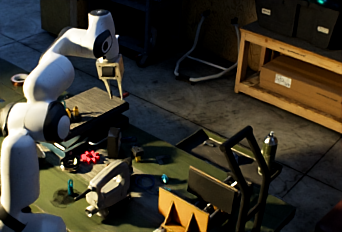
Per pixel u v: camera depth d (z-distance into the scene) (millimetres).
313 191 2983
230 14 4360
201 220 1724
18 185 1386
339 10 3281
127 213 1923
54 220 1464
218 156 2371
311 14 3471
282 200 2035
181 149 2406
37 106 1438
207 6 4489
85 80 4089
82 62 4384
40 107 1432
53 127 1404
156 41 4336
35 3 5736
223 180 2134
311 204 2876
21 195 1395
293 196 2935
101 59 1853
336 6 3287
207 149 2418
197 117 3673
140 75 4219
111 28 1768
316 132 3579
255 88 3905
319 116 3611
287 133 3547
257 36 3707
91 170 2145
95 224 1859
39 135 1421
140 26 4746
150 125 3543
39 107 1433
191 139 2467
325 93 3574
